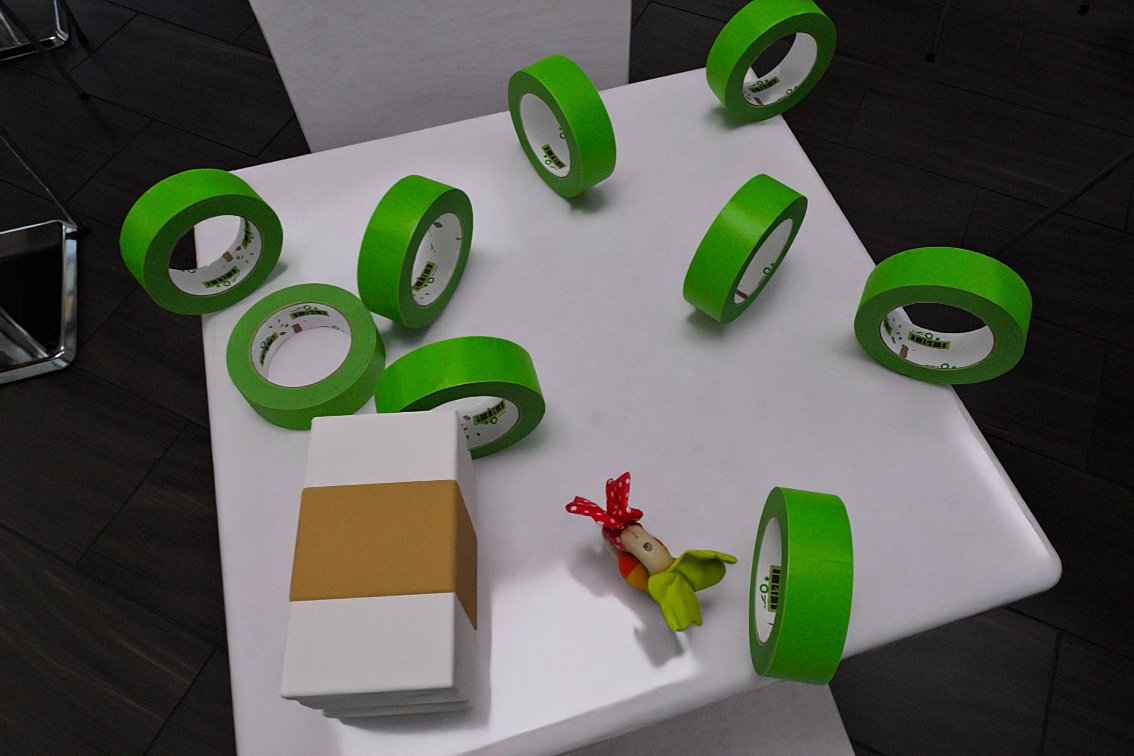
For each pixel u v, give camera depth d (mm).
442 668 415
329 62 929
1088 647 1249
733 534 562
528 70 649
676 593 472
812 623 430
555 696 510
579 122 634
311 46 911
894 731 1192
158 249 579
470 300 668
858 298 664
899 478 582
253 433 608
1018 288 539
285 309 624
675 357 637
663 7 2067
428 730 501
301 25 894
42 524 1374
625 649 524
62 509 1387
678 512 571
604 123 644
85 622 1289
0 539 1361
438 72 978
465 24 946
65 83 1947
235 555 559
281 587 548
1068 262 1632
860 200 1724
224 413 617
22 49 1987
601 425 607
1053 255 1641
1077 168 1763
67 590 1315
